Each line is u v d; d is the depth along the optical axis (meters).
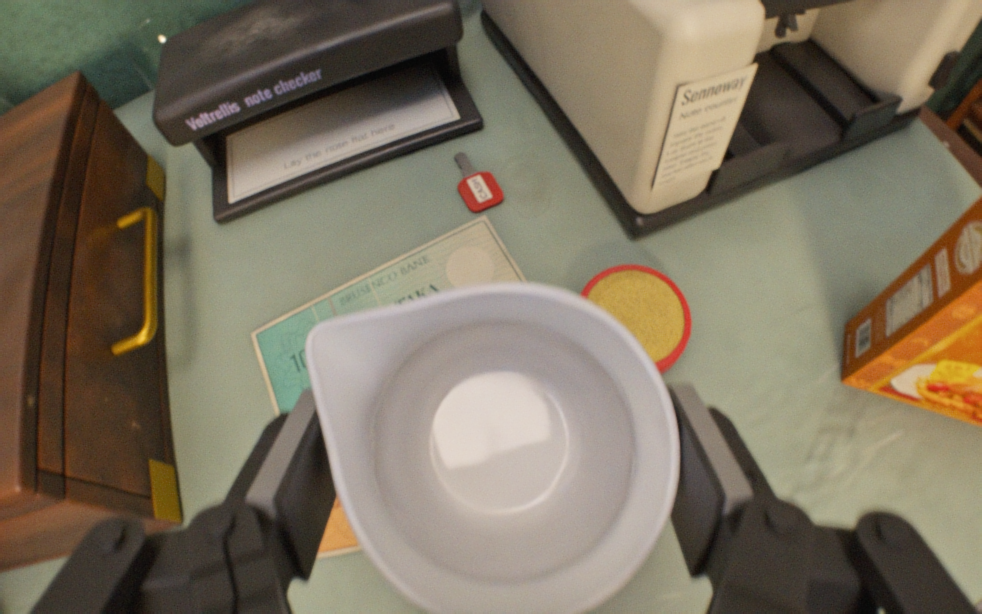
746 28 0.180
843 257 0.284
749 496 0.077
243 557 0.067
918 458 0.225
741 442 0.095
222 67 0.276
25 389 0.170
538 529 0.158
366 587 0.230
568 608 0.090
